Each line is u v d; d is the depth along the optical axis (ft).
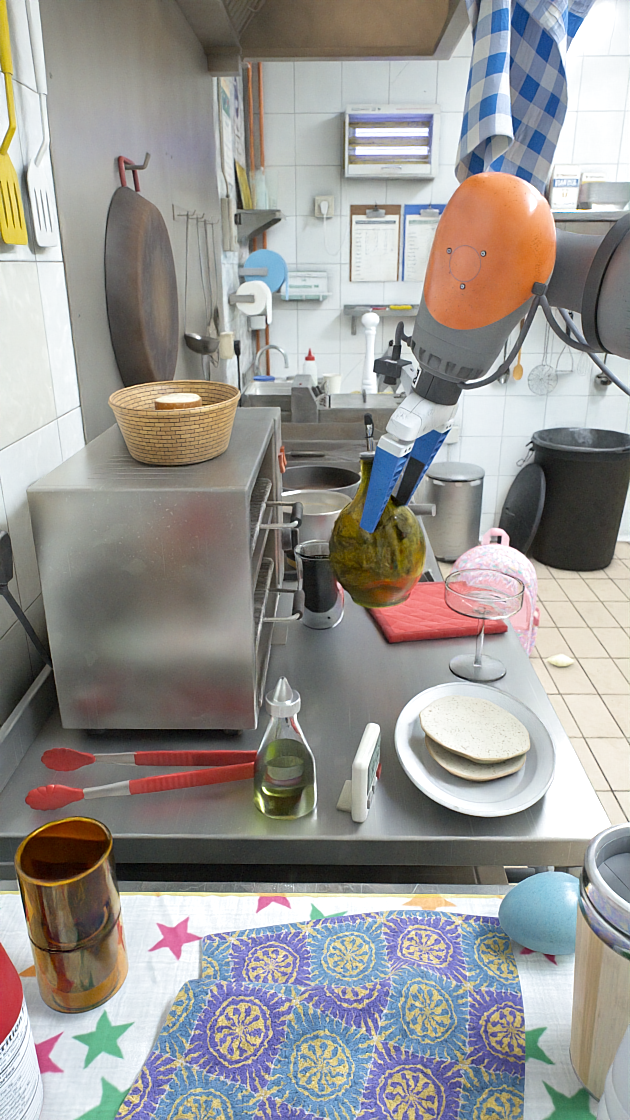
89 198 3.837
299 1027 1.697
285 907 2.075
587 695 8.316
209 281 6.961
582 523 11.283
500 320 2.607
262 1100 1.581
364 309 11.413
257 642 2.907
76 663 2.667
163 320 4.776
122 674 2.680
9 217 2.810
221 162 8.457
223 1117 1.548
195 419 2.600
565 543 11.495
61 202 3.439
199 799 2.503
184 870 2.713
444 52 7.443
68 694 2.714
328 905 2.080
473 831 2.356
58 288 3.439
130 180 4.620
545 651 9.265
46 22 3.253
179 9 6.099
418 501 12.833
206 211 7.440
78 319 3.673
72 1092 1.612
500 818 2.411
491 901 2.091
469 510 11.721
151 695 2.711
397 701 3.059
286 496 4.880
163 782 2.496
